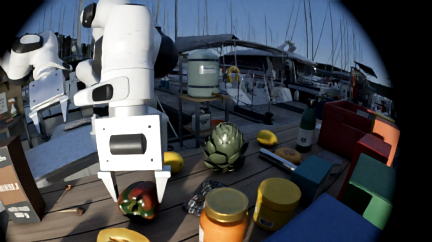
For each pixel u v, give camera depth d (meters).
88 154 0.688
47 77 0.364
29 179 0.293
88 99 0.214
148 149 0.295
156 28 0.388
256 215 0.326
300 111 4.940
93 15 0.461
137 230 0.321
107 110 0.852
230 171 0.509
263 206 0.301
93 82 0.766
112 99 0.239
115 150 0.277
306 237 0.077
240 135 0.485
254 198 0.403
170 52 0.348
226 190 0.271
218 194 0.264
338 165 0.432
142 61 0.254
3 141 0.236
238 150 0.471
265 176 0.480
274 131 0.793
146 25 0.241
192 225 0.338
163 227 0.332
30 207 0.274
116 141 0.275
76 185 0.437
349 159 0.532
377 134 0.234
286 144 0.666
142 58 0.254
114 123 0.280
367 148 0.178
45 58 0.351
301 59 6.984
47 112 2.817
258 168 0.519
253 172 0.501
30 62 0.350
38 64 0.342
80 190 0.419
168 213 0.367
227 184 0.456
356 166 0.135
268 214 0.296
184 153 0.610
